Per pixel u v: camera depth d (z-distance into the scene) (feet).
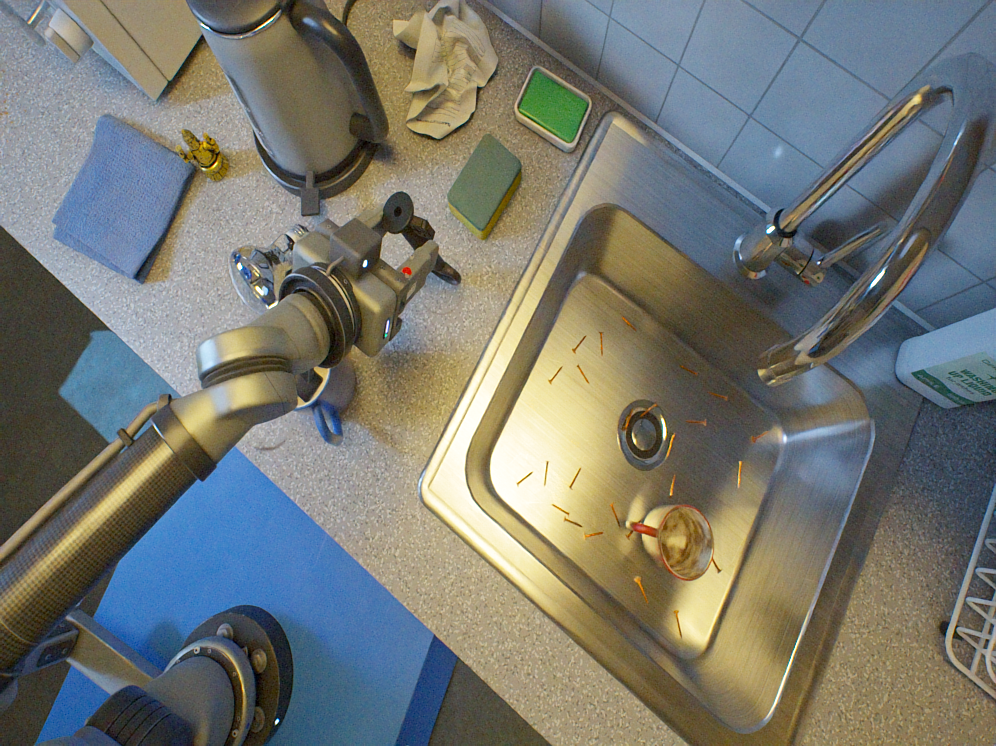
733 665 2.159
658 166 2.195
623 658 1.870
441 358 2.076
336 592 2.467
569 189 2.178
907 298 2.029
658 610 2.427
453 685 4.626
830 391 2.150
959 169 0.916
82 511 0.928
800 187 1.966
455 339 2.089
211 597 2.472
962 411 2.009
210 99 2.291
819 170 1.854
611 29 1.993
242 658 2.157
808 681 1.846
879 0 1.346
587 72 2.257
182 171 2.178
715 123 2.004
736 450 2.546
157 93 2.225
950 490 1.960
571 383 2.616
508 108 2.261
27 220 2.206
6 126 2.284
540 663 1.879
